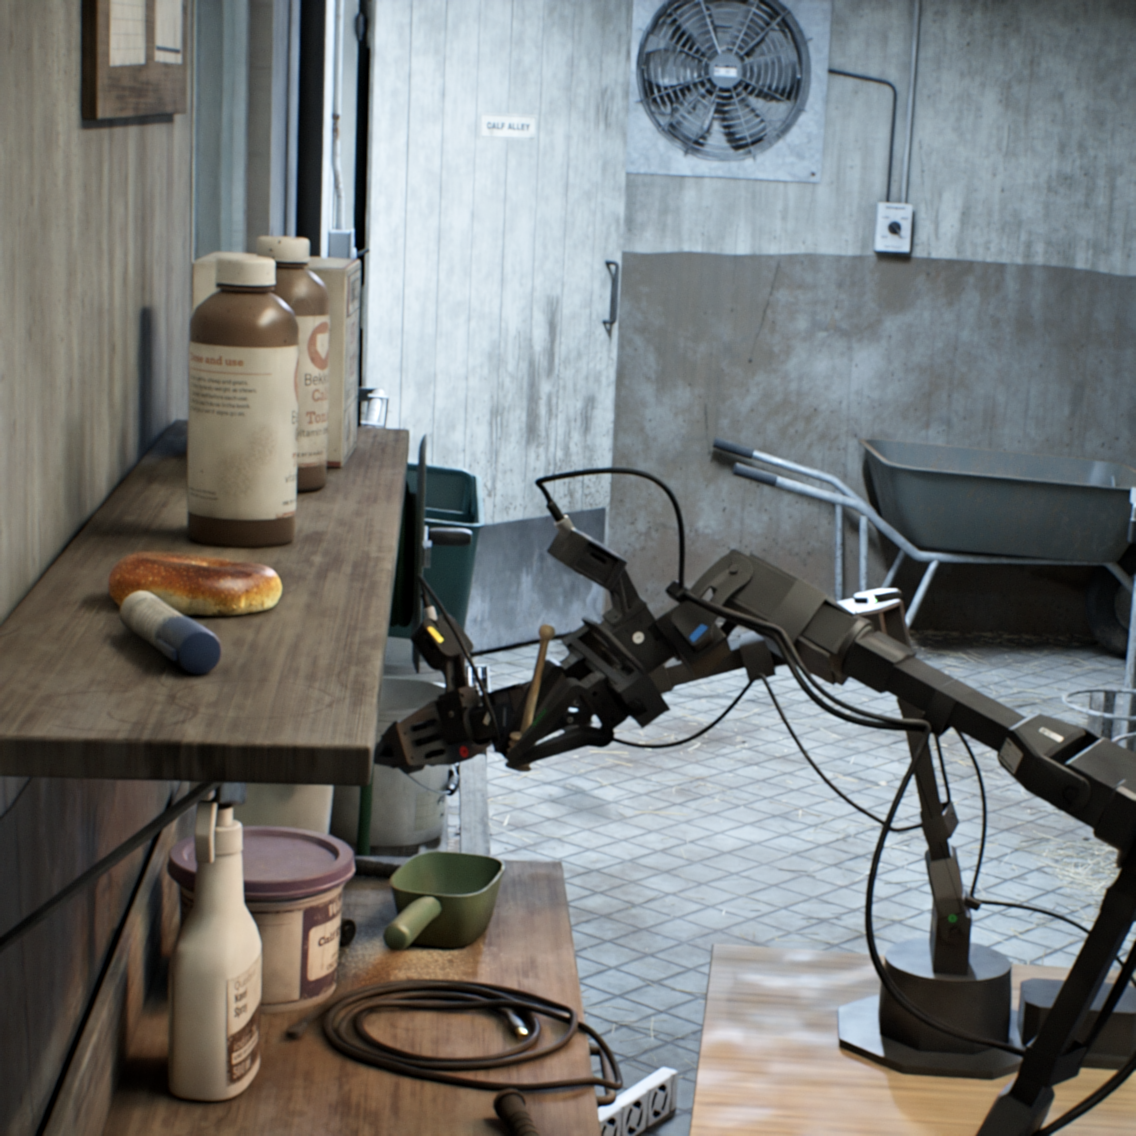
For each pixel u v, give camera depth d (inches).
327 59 201.63
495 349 280.54
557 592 297.34
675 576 313.02
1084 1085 90.63
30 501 61.52
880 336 308.39
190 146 96.91
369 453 86.87
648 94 297.63
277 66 143.92
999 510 290.23
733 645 91.40
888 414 310.83
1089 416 313.47
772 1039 93.42
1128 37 302.77
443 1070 78.24
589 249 290.46
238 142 137.54
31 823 62.74
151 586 58.40
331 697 51.84
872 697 279.19
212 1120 73.43
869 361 308.99
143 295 83.34
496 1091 76.83
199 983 73.66
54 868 66.86
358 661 55.24
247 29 136.23
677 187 301.63
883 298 307.30
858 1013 95.65
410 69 261.60
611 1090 86.47
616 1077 80.21
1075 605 319.20
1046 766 66.44
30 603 59.28
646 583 312.86
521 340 283.80
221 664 54.21
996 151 304.46
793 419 309.77
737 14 298.69
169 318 91.50
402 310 267.34
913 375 309.97
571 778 238.70
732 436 309.51
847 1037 93.09
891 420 311.05
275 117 143.69
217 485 67.23
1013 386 311.58
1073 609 319.30
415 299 268.59
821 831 225.83
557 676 71.38
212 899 74.59
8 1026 60.13
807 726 264.26
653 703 68.61
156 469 80.64
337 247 212.64
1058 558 294.33
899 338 308.68
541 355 287.11
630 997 181.05
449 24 264.96
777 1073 90.13
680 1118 159.86
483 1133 73.65
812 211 303.96
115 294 76.21
